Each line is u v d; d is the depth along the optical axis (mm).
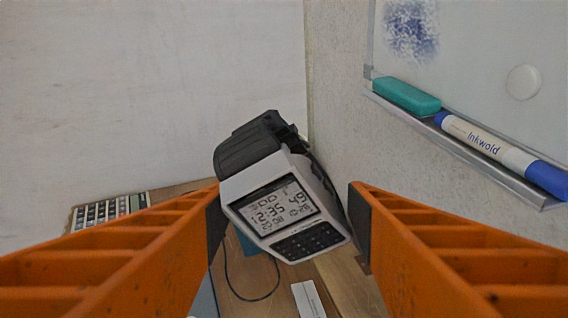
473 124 342
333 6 611
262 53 738
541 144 284
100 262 70
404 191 509
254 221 130
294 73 777
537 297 53
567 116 261
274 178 117
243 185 122
